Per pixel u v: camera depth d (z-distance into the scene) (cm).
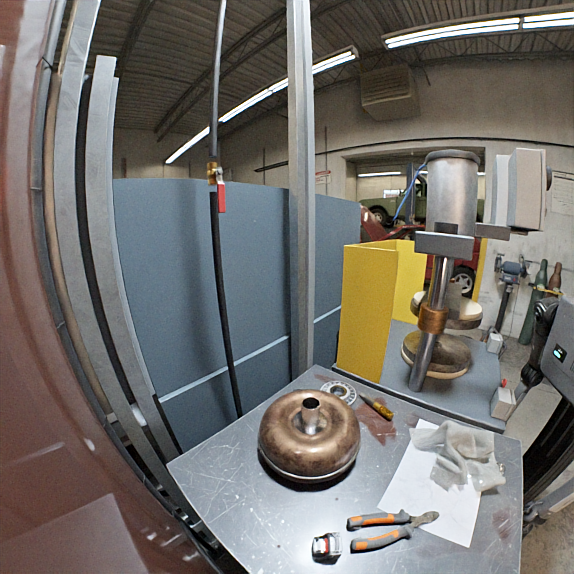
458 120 215.4
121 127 361.1
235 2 120.7
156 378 53.3
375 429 51.8
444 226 50.1
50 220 25.9
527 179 32.1
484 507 24.7
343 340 78.5
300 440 40.0
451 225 48.8
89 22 14.6
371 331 70.0
